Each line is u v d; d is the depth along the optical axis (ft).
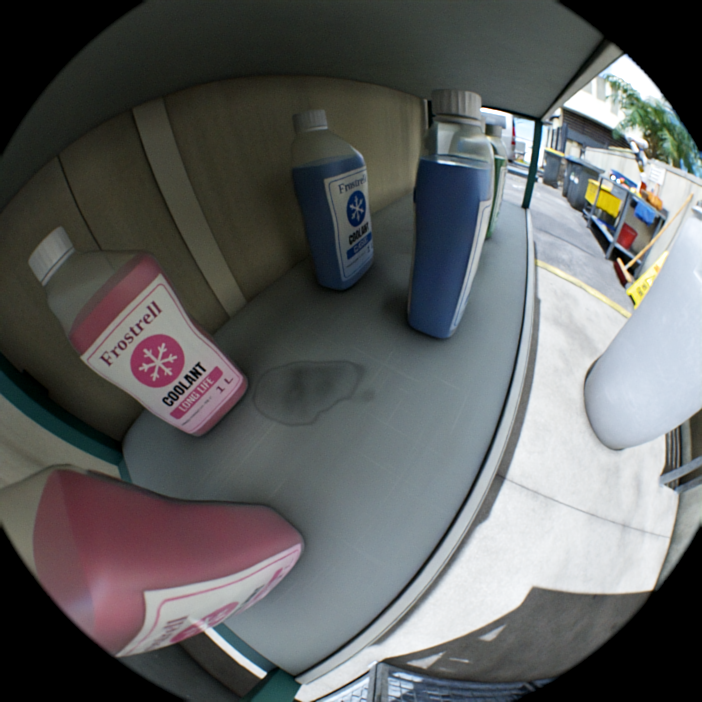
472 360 0.760
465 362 0.760
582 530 0.990
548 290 3.441
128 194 0.446
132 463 0.592
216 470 0.602
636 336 1.073
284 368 0.841
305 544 0.453
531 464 1.781
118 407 0.683
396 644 0.745
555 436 1.882
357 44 0.333
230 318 1.146
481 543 1.398
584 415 1.893
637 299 2.619
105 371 0.321
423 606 1.056
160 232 0.643
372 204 1.753
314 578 0.382
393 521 0.478
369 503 0.520
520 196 7.729
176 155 0.514
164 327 0.429
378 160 1.527
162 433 0.692
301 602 0.326
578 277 3.641
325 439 0.656
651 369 0.802
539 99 0.485
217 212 0.820
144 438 0.674
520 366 0.688
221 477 0.587
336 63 0.513
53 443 0.314
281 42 0.250
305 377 0.806
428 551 0.405
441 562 0.364
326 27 0.204
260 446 0.655
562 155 8.336
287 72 0.529
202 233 0.801
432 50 0.334
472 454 0.559
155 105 0.296
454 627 0.775
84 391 0.504
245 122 0.654
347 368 0.810
